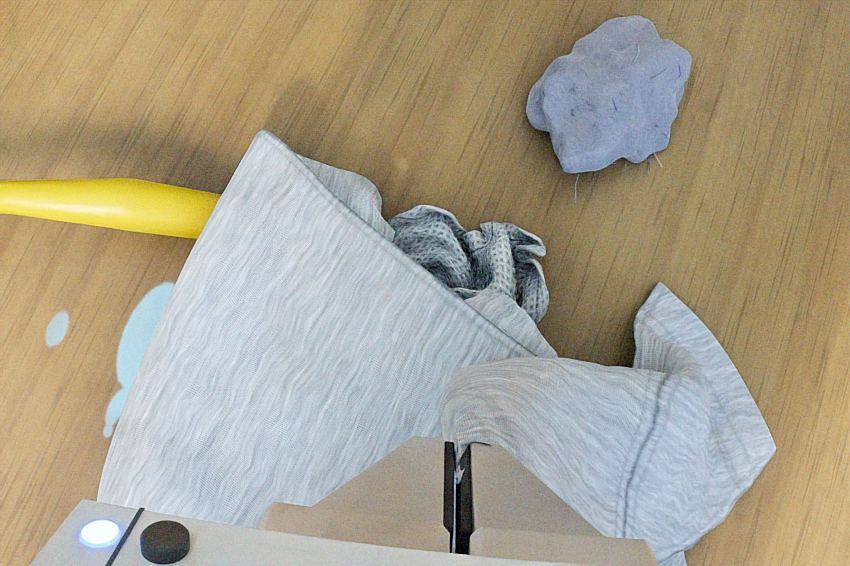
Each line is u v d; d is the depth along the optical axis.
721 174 0.252
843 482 0.230
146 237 0.229
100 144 0.235
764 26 0.268
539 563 0.091
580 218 0.243
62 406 0.215
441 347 0.198
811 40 0.269
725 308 0.241
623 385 0.188
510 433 0.154
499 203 0.242
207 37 0.246
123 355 0.219
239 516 0.197
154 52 0.244
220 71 0.244
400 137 0.244
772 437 0.232
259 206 0.210
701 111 0.257
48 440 0.212
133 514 0.091
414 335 0.201
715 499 0.216
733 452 0.226
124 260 0.227
